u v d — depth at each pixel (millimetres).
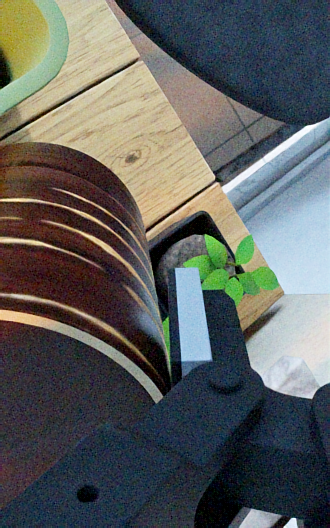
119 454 63
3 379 101
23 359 99
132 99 446
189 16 853
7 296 97
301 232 934
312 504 79
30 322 96
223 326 106
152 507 58
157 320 135
